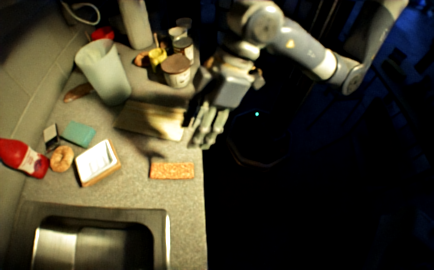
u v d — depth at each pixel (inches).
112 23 35.03
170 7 48.90
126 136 21.09
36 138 19.49
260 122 54.45
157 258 14.51
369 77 89.26
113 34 30.13
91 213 15.98
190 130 21.98
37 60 18.98
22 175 16.57
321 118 69.77
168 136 20.93
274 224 48.62
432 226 33.61
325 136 65.27
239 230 47.57
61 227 17.42
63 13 22.44
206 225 47.93
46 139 19.20
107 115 22.57
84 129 19.92
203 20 107.26
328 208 51.07
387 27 10.91
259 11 7.90
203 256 15.00
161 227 16.06
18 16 14.49
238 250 44.67
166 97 24.53
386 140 29.14
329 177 56.61
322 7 22.22
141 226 18.68
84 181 16.01
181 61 23.79
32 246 13.09
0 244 11.75
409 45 132.39
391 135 27.68
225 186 54.15
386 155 28.85
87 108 23.07
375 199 52.30
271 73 81.94
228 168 57.20
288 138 52.03
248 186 54.43
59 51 23.36
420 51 130.48
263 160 48.10
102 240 20.08
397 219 39.96
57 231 16.78
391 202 51.50
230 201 51.84
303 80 32.57
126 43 31.67
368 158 40.74
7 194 13.99
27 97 17.81
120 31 37.22
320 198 50.87
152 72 27.16
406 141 66.49
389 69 42.93
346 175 57.09
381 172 38.42
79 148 19.79
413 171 58.24
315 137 64.79
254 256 43.88
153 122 21.95
